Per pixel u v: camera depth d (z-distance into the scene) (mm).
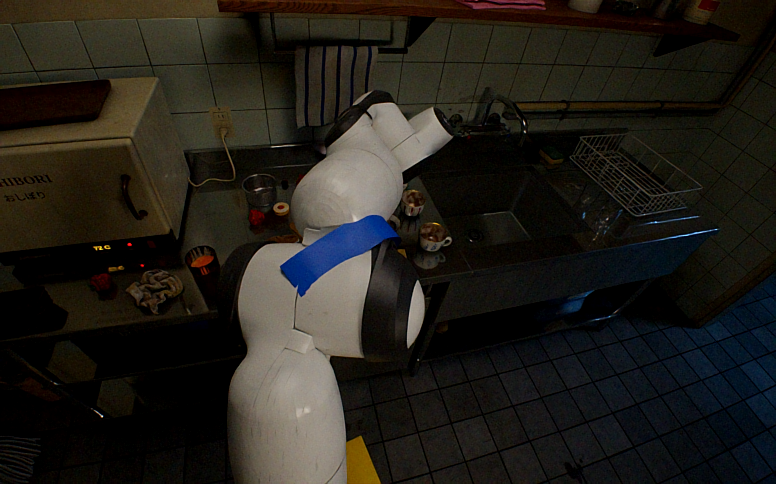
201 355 1096
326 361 319
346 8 811
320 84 1021
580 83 1409
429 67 1207
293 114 1206
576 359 1790
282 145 1258
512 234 1548
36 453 1276
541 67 1313
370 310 307
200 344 1121
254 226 1088
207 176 1239
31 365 907
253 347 323
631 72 1430
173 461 1321
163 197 913
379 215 384
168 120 1022
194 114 1119
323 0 800
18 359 869
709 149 1825
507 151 1548
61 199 784
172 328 1104
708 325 1992
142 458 1316
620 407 1626
